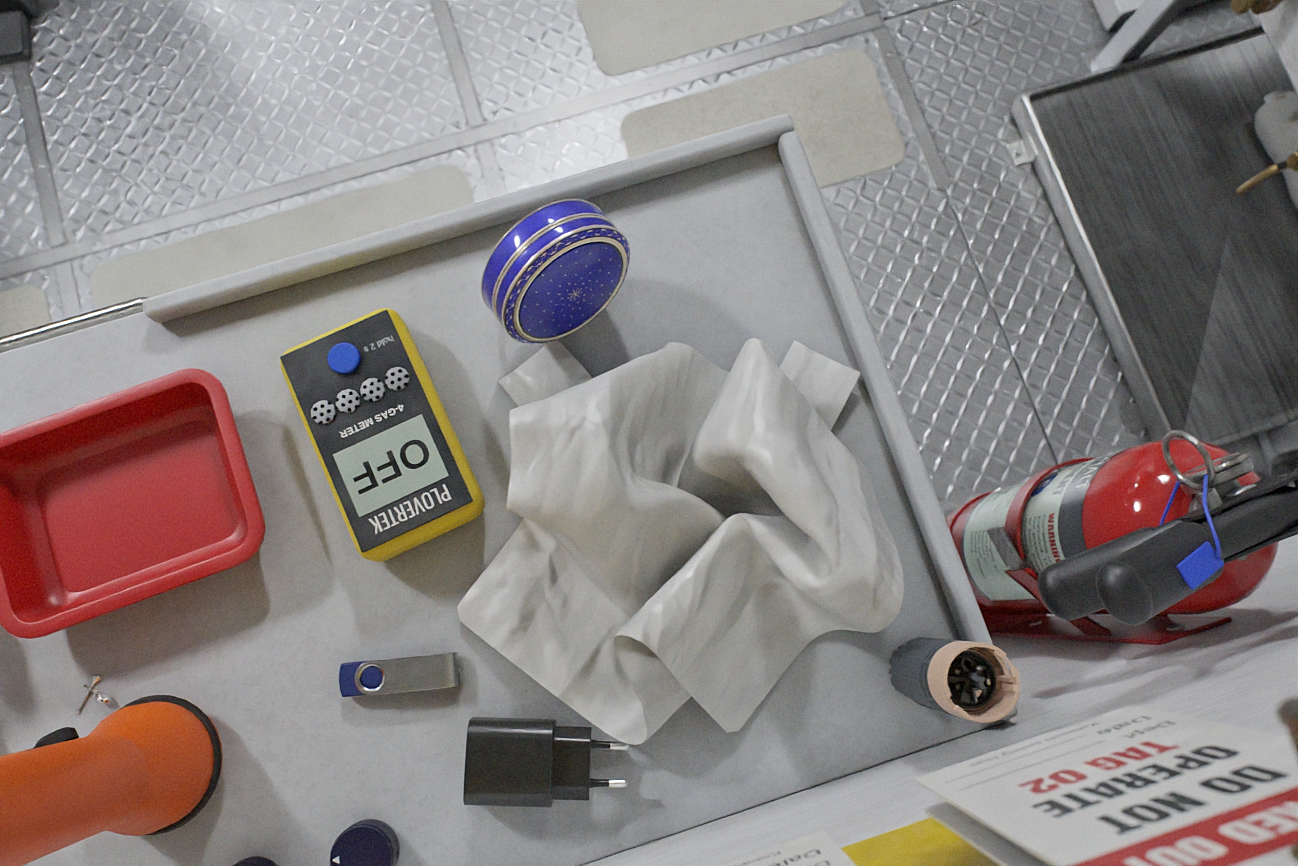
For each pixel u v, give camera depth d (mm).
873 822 400
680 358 508
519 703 499
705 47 1570
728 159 560
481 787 463
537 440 447
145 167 1526
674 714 498
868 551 452
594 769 493
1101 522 543
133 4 1583
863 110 1549
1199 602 523
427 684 489
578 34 1576
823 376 527
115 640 504
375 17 1580
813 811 447
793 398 472
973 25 1582
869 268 1497
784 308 542
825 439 491
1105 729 287
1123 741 270
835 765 493
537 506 441
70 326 611
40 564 505
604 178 540
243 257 1495
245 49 1568
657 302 542
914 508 512
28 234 1502
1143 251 1466
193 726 472
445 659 492
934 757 474
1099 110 1513
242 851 484
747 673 489
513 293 469
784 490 451
